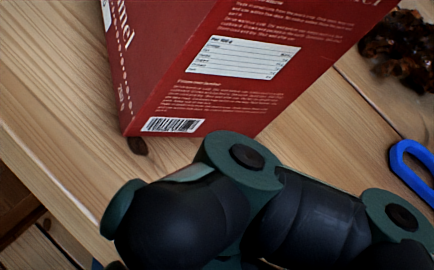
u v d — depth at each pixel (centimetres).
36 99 24.2
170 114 24.6
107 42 27.4
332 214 7.2
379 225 7.2
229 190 6.6
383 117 36.3
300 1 19.4
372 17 21.4
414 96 39.1
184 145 27.0
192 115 25.2
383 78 38.3
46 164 22.9
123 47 25.4
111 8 27.1
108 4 27.5
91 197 23.2
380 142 34.5
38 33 26.0
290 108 32.0
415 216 7.9
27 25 25.9
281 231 7.0
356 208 7.4
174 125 25.7
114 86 26.3
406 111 37.7
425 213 33.3
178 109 24.4
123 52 25.4
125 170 24.7
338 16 20.8
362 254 7.2
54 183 22.9
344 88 35.4
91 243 24.0
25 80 24.4
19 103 23.7
